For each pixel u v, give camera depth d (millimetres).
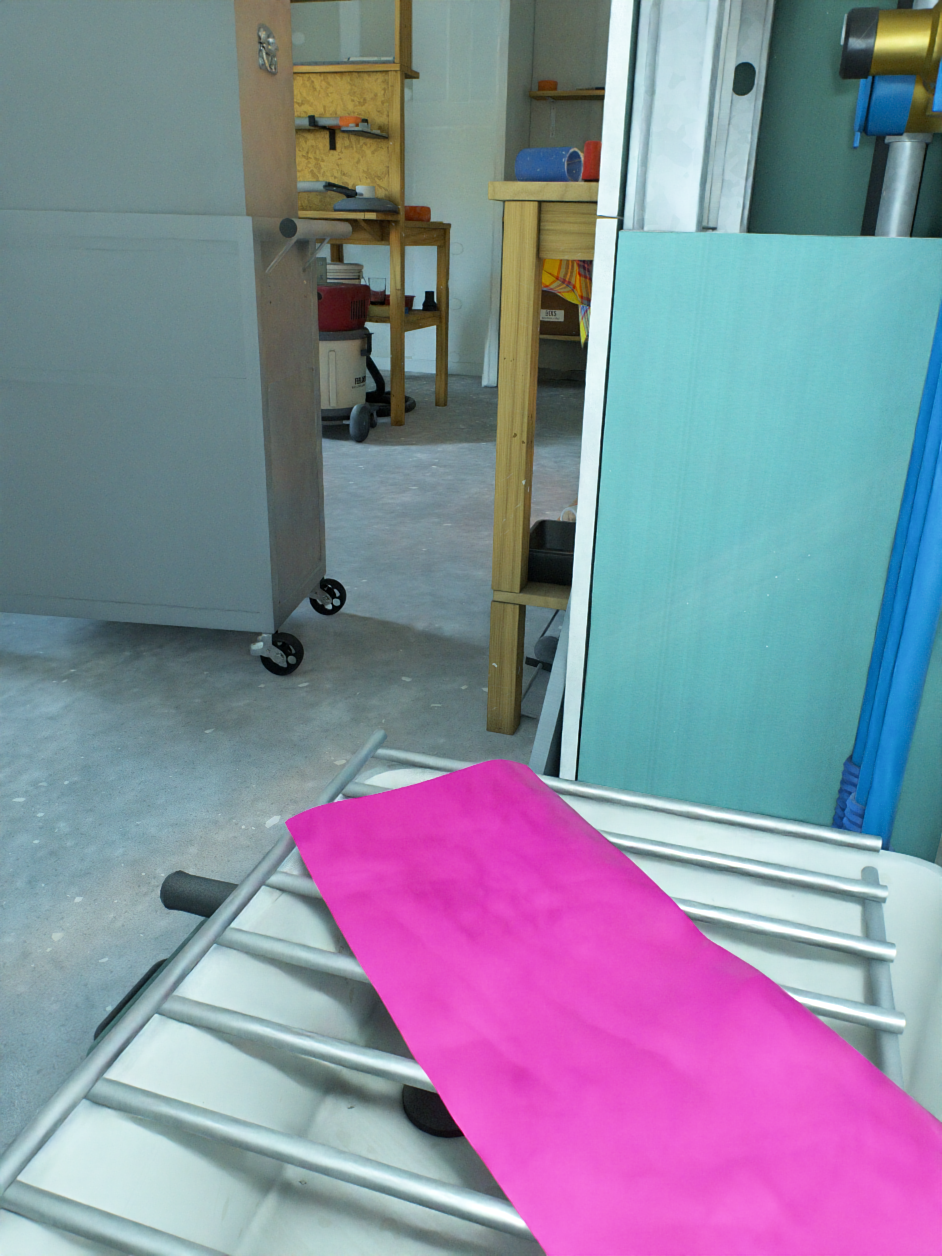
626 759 735
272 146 1532
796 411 613
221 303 1497
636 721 722
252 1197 449
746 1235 268
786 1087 314
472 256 5232
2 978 1014
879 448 605
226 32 1359
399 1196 292
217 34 1361
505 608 1462
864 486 616
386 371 5534
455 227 5206
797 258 583
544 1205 279
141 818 1295
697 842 495
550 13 4773
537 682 1722
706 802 727
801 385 606
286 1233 452
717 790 721
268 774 1408
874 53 633
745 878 494
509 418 1358
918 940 474
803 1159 289
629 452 654
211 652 1807
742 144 1097
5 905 1123
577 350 5298
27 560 1706
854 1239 264
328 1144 497
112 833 1261
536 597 1443
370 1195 471
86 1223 278
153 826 1278
